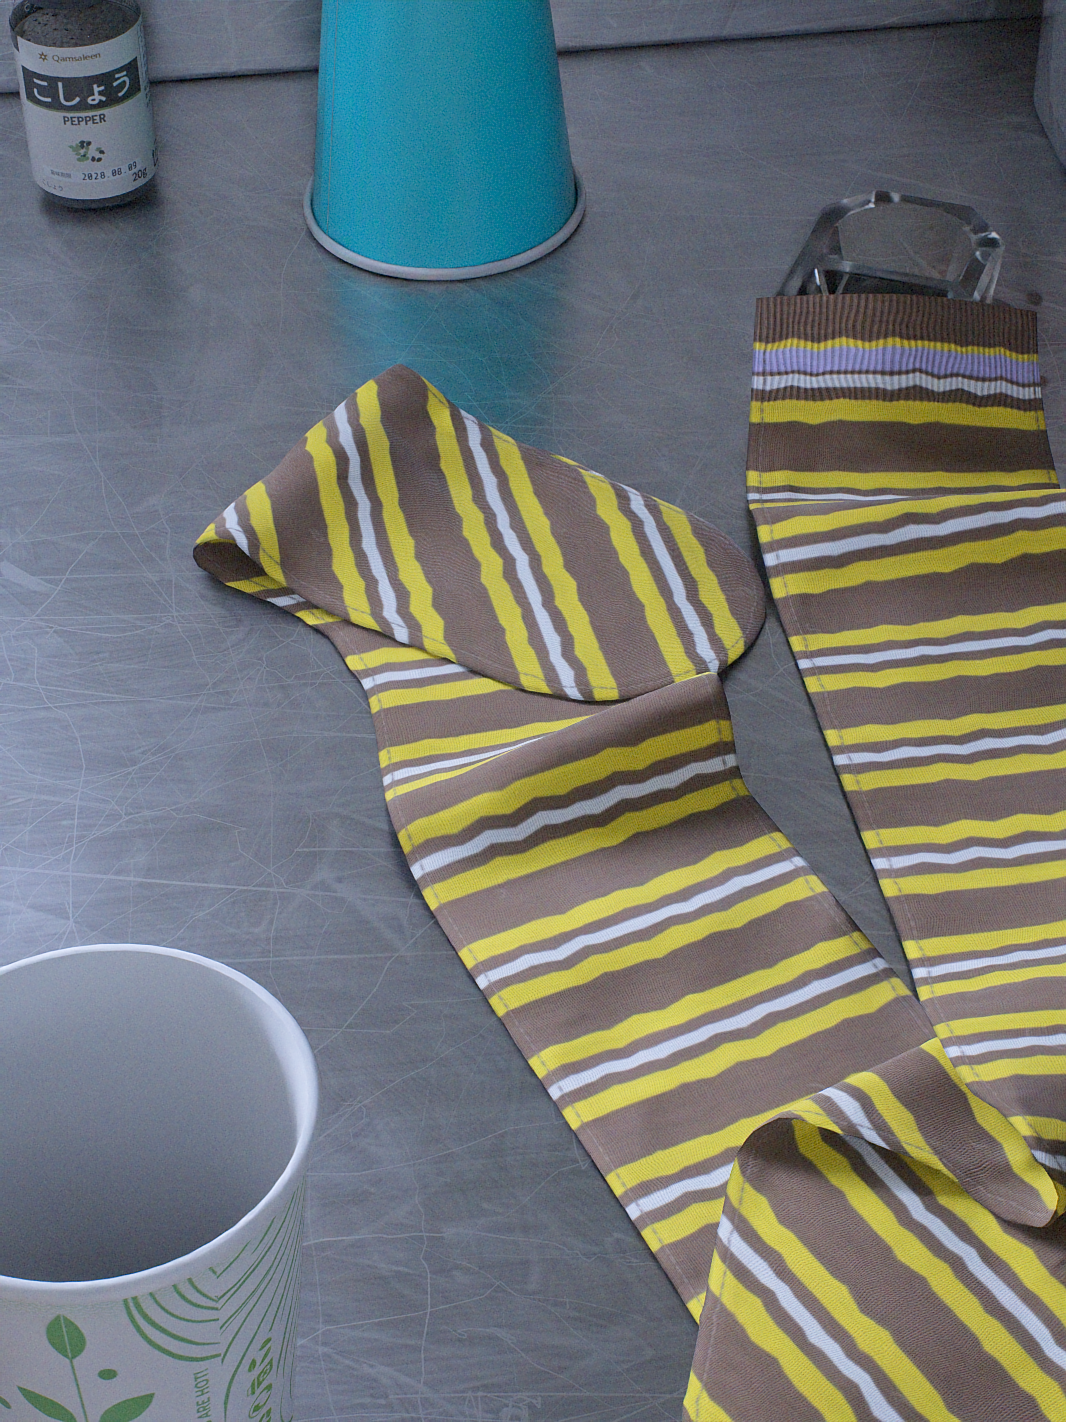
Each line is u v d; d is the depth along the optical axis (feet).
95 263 2.975
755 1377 1.930
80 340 2.872
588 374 2.812
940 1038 2.111
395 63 2.816
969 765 2.378
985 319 2.698
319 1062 2.162
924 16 3.294
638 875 2.291
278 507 2.579
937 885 2.276
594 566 2.569
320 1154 2.096
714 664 2.469
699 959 2.222
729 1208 2.034
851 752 2.393
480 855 2.295
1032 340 2.722
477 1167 2.084
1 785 2.393
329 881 2.303
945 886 2.275
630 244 2.982
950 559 2.535
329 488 2.607
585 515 2.623
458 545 2.593
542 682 2.456
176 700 2.468
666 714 2.339
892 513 2.547
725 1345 1.950
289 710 2.456
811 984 2.201
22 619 2.552
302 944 2.252
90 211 3.049
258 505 2.577
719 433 2.737
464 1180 2.076
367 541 2.592
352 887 2.298
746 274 2.937
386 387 2.698
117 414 2.778
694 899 2.270
